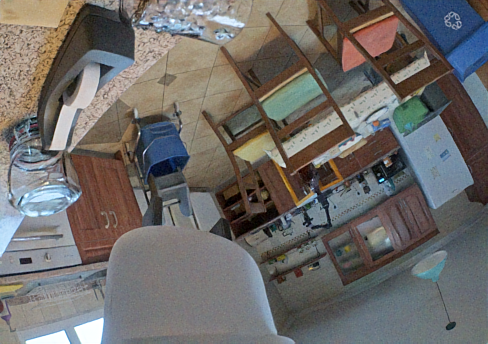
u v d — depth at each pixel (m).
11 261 0.936
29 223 1.153
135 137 2.146
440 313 1.868
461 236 3.240
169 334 0.070
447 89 3.163
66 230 1.367
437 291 2.313
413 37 2.621
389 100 1.614
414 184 3.539
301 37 1.925
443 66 1.080
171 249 0.101
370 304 3.203
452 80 3.126
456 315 1.642
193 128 2.489
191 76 1.812
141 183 1.990
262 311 0.104
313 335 3.191
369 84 3.449
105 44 0.202
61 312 1.478
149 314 0.079
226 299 0.094
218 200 4.471
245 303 0.099
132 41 0.233
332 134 1.360
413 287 2.851
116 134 1.969
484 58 1.522
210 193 4.417
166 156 1.800
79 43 0.198
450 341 1.377
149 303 0.082
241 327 0.088
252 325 0.092
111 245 1.637
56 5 0.162
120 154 2.166
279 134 1.514
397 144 3.454
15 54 0.193
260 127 2.105
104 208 1.741
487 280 1.723
